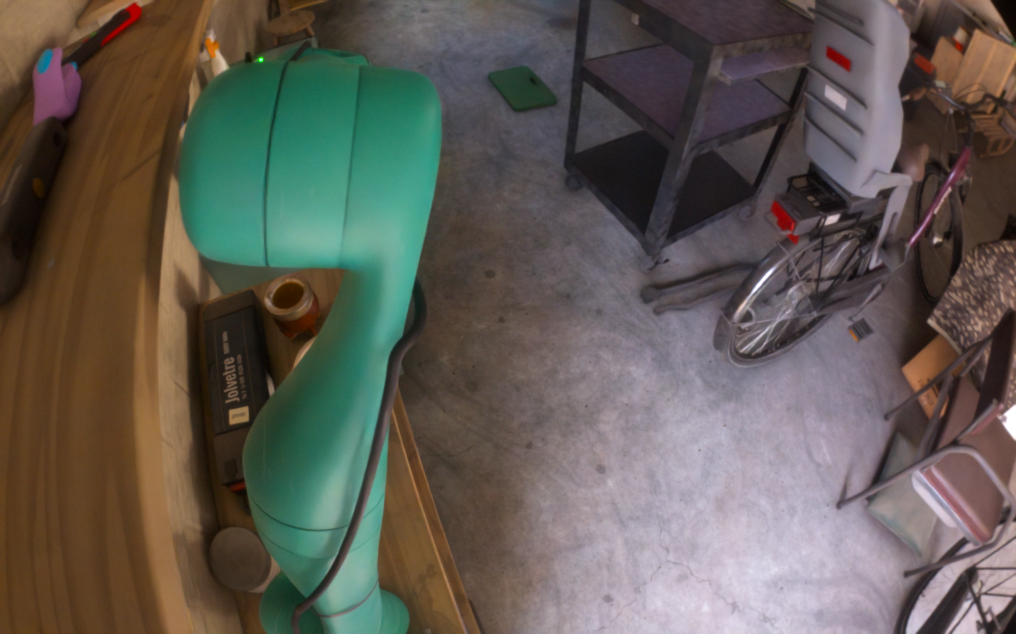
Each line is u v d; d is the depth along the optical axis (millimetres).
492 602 1460
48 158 269
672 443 1717
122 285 225
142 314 219
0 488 164
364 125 180
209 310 893
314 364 262
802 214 1177
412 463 1273
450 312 1994
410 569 721
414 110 190
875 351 1877
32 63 399
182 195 170
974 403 1201
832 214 1190
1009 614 679
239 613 669
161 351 742
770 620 1367
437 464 1695
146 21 423
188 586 564
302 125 173
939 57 2816
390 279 215
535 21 3212
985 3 2749
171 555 174
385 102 185
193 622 530
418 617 683
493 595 1472
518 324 1964
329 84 180
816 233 1209
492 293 2036
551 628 1413
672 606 1429
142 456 182
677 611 1419
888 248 1258
